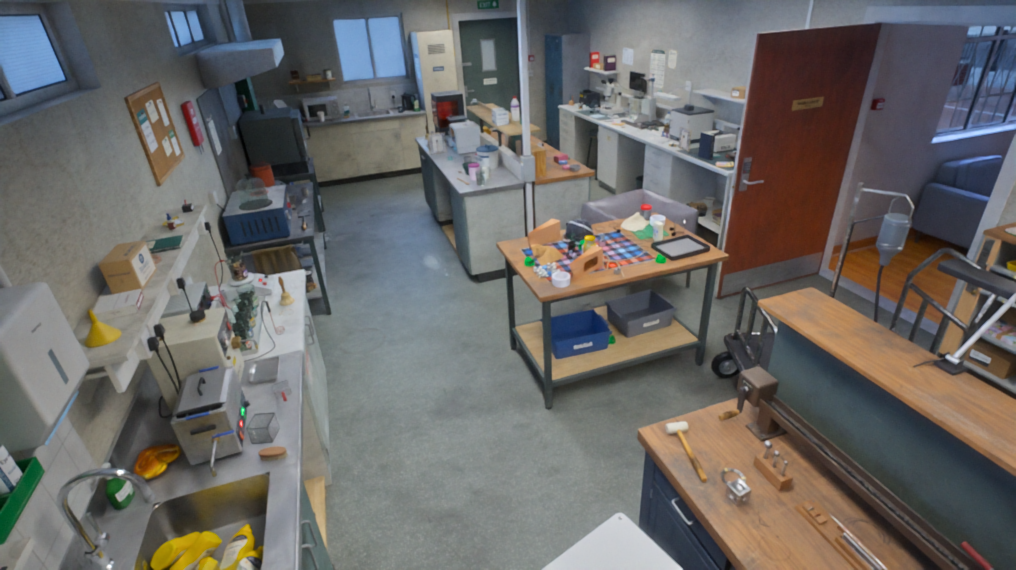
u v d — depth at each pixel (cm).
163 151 301.6
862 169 462.7
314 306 459.6
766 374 200.4
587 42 773.2
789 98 373.4
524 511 266.7
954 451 150.6
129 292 191.4
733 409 212.3
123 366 170.4
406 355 389.3
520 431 315.8
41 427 132.0
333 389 358.8
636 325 357.7
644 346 352.0
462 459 298.8
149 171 276.9
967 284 325.8
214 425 180.6
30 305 134.6
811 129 392.4
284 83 736.1
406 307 450.6
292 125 558.8
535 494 275.4
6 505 118.2
